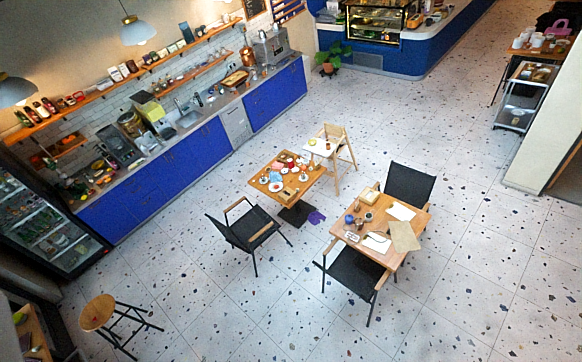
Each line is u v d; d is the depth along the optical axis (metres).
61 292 3.732
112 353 3.069
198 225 4.057
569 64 2.435
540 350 2.399
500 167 3.732
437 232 3.289
